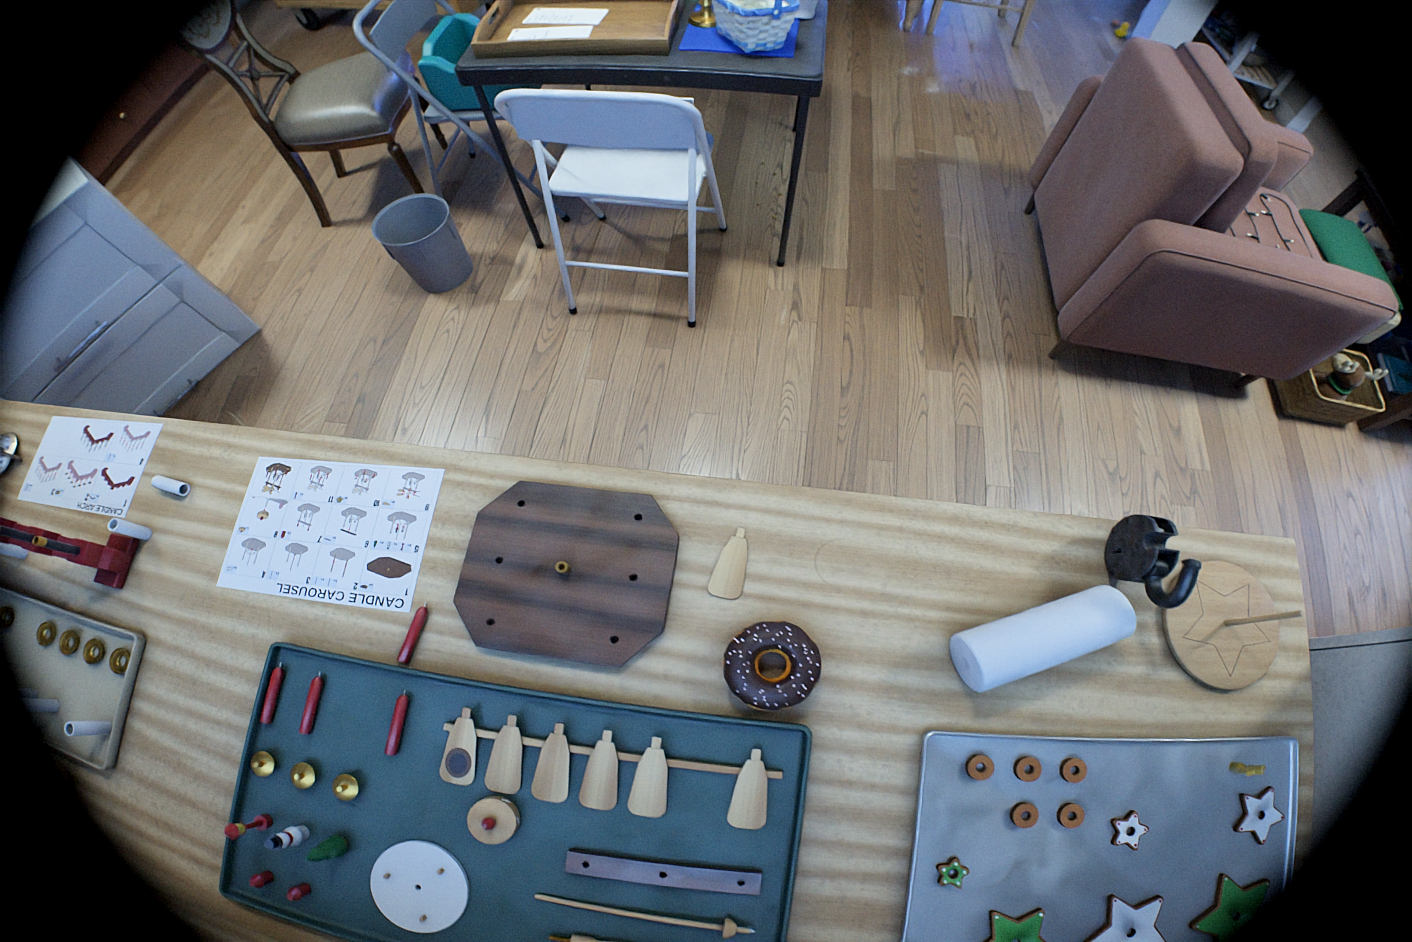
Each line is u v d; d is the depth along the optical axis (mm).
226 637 623
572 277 1813
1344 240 1456
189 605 636
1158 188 1114
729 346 1709
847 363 1687
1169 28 2232
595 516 669
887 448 1583
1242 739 560
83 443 724
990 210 1941
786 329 1732
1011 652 553
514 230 1897
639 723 591
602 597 634
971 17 2523
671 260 1837
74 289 1179
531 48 1164
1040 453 1578
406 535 674
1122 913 496
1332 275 1116
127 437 727
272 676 590
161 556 660
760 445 1587
